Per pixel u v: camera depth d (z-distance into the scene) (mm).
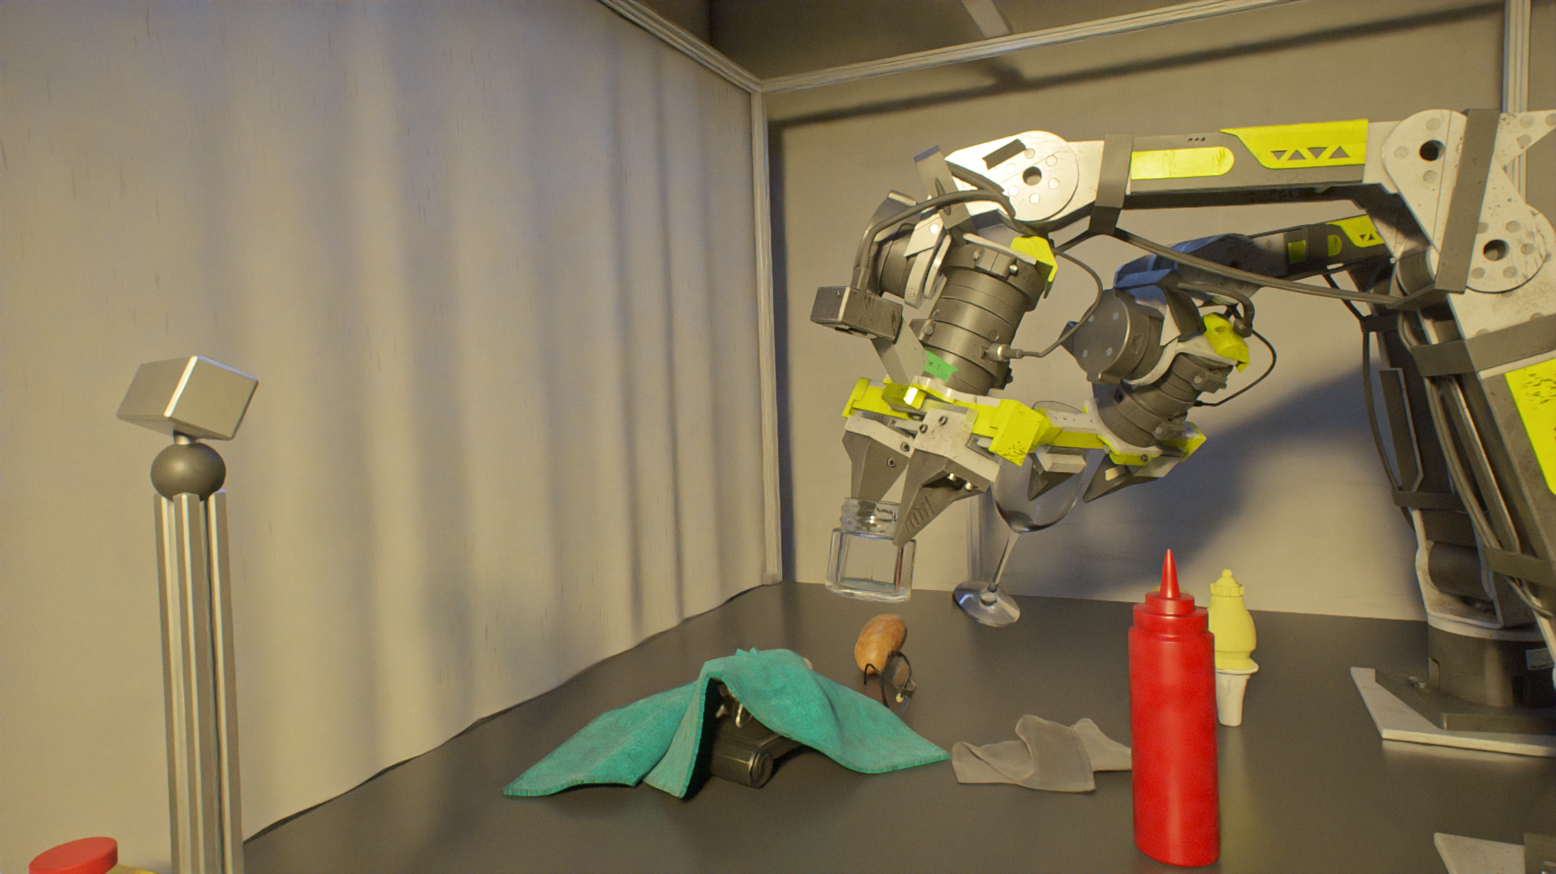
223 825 437
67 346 647
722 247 1521
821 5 1832
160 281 698
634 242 1286
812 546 1899
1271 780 801
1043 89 1678
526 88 1075
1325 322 1528
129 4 684
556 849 717
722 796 797
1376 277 897
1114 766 814
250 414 766
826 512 1883
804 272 1875
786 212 1883
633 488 1273
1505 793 772
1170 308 739
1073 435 818
